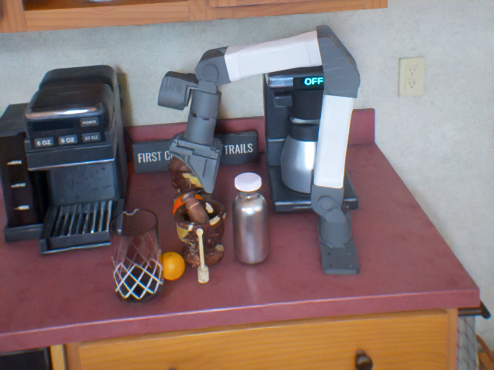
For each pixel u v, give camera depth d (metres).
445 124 1.753
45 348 1.130
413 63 1.683
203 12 1.288
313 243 1.290
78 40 1.604
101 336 1.115
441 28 1.666
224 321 1.125
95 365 1.157
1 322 1.126
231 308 1.120
